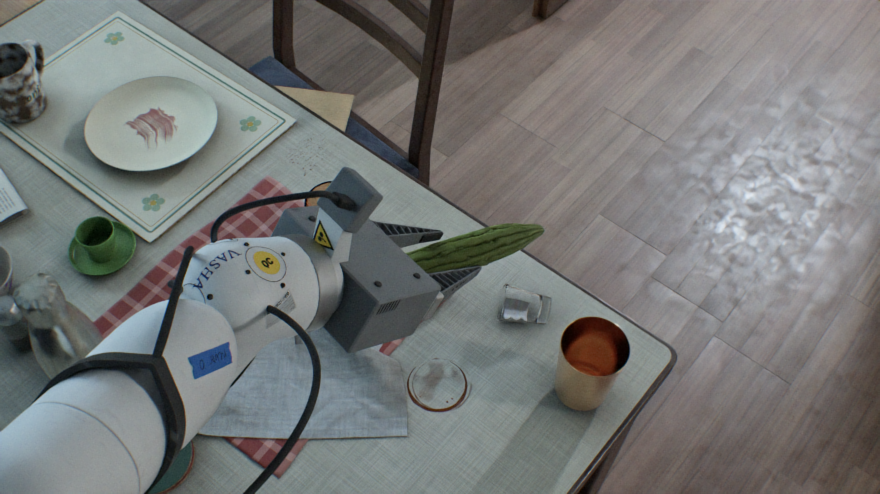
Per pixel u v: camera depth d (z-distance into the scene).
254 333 0.631
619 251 2.144
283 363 1.121
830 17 2.672
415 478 1.041
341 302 0.709
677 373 1.958
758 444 1.864
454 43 2.549
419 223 1.256
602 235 2.171
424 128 1.621
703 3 2.687
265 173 1.301
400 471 1.046
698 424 1.888
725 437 1.872
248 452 1.051
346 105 1.756
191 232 1.236
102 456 0.463
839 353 1.997
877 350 2.003
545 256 2.130
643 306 2.056
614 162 2.307
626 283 2.092
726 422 1.892
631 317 2.038
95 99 1.372
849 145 2.368
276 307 0.633
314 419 1.078
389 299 0.699
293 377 1.111
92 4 1.506
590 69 2.504
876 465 1.841
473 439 1.072
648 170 2.295
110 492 0.461
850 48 2.594
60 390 0.491
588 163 2.303
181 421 0.513
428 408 1.093
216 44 2.521
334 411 1.085
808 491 1.806
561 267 2.113
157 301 1.170
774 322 2.040
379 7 2.630
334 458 1.053
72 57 1.425
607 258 2.132
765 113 2.426
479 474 1.046
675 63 2.529
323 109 1.747
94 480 0.453
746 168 2.309
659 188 2.261
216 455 1.050
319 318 0.683
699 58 2.545
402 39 1.586
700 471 1.827
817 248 2.166
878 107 2.455
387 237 0.778
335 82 2.446
